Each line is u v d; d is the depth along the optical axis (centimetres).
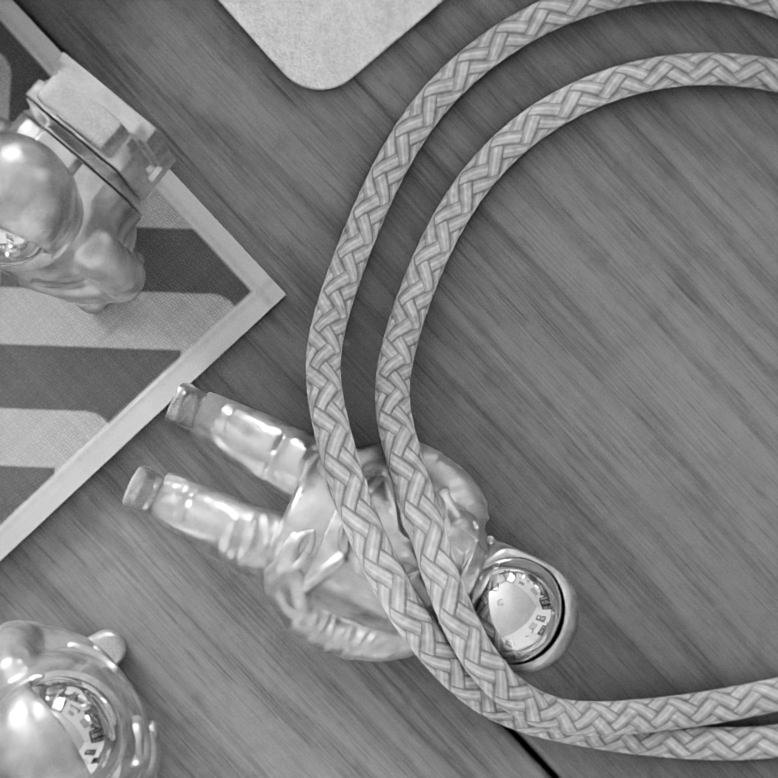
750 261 46.4
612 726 43.8
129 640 45.9
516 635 41.9
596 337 46.3
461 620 41.2
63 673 38.6
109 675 40.1
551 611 42.2
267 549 42.7
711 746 45.0
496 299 46.4
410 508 41.5
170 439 46.2
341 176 46.5
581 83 45.8
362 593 42.2
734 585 46.1
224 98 46.6
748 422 46.3
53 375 45.9
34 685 37.1
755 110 46.6
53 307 46.0
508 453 46.2
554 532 46.1
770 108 46.6
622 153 46.6
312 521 42.2
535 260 46.4
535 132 45.8
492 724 45.9
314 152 46.5
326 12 46.3
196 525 42.9
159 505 43.2
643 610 46.0
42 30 46.6
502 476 46.2
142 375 45.9
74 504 46.1
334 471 41.6
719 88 46.6
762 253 46.5
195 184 46.5
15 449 45.8
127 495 42.5
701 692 45.2
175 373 45.9
